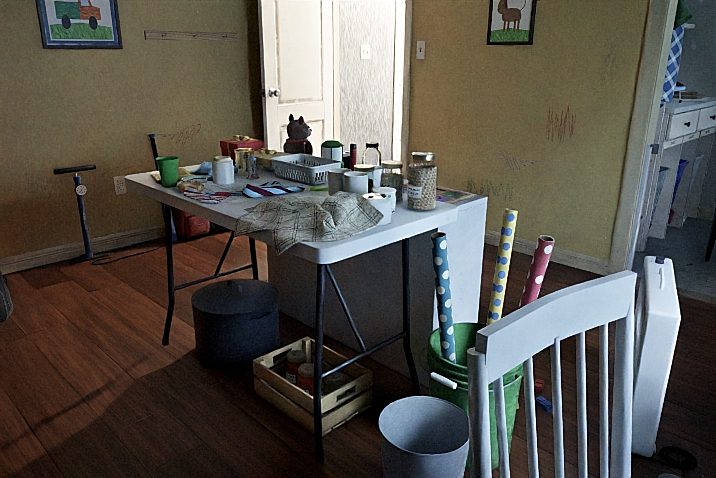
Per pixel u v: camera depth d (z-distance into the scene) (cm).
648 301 170.9
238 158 225.4
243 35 396.6
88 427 193.3
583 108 313.1
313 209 162.8
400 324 219.8
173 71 367.1
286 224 159.3
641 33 284.2
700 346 247.4
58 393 212.2
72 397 209.8
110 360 234.6
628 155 300.0
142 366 230.3
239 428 193.0
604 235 320.4
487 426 76.2
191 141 387.3
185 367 229.7
